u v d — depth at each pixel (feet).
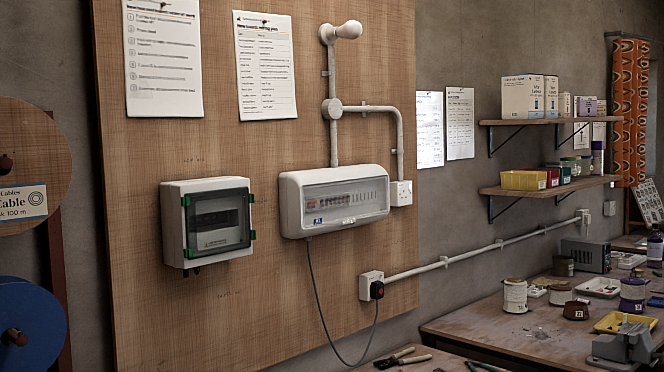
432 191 7.729
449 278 8.121
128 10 4.509
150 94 4.673
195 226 4.616
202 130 5.031
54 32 4.274
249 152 5.397
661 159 14.640
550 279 9.559
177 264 4.672
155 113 4.696
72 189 4.418
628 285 7.834
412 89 7.086
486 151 8.655
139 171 4.640
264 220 5.561
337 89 6.173
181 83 4.865
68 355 4.340
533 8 9.481
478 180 8.539
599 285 9.197
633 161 11.905
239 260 5.375
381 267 6.830
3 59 4.045
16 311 3.739
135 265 4.654
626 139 11.709
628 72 11.606
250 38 5.339
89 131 4.494
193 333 5.064
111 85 4.446
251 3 5.333
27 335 3.793
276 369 5.952
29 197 3.683
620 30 12.248
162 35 4.720
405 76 6.977
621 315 7.603
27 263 4.214
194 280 5.046
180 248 4.623
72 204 4.423
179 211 4.585
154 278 4.777
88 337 4.559
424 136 7.520
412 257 7.248
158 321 4.821
